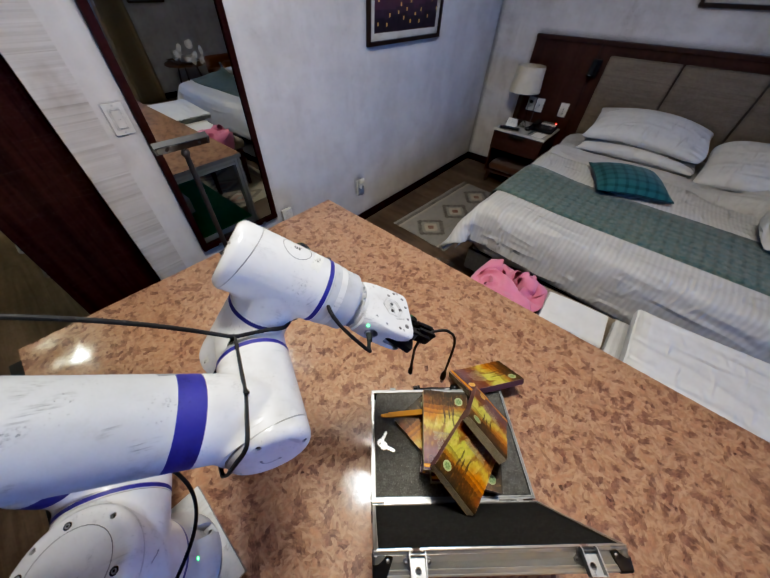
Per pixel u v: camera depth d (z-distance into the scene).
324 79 1.778
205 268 1.232
